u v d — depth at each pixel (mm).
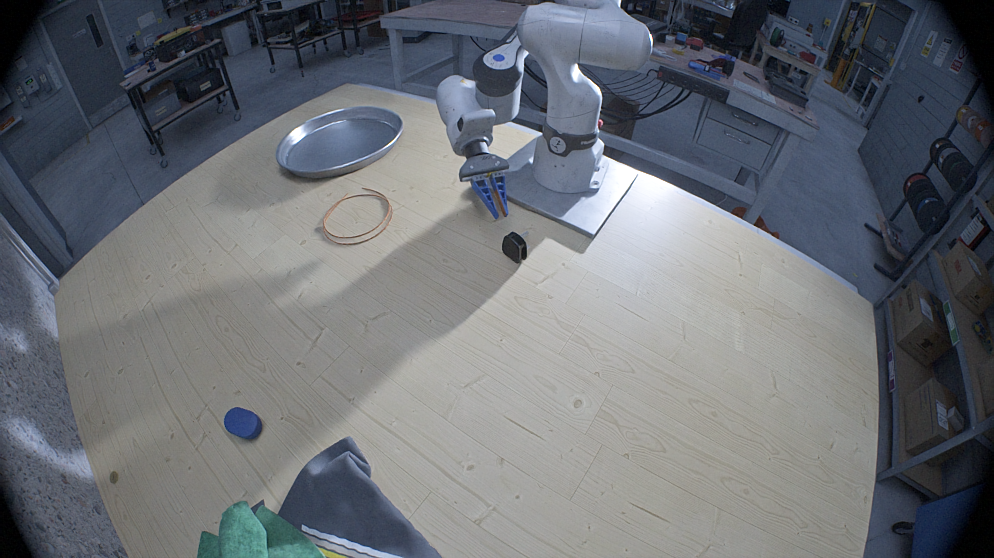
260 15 3011
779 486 422
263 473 437
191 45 2082
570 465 468
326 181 863
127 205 2060
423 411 515
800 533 369
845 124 3648
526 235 689
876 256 1848
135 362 523
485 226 759
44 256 1431
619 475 457
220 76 2484
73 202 2187
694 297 653
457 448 482
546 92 2963
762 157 1439
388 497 435
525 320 617
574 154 749
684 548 385
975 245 1002
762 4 2868
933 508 642
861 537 338
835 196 2284
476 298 644
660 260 711
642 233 759
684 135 2608
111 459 399
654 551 387
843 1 2915
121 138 2986
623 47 548
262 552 342
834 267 1750
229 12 4099
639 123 2671
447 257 703
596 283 670
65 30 2334
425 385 541
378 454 472
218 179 897
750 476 439
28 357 369
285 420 492
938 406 819
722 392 530
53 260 1508
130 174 2369
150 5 3303
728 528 395
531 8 570
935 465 823
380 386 537
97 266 681
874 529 825
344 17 3724
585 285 666
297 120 1104
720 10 3857
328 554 371
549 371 559
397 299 639
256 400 507
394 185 847
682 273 691
